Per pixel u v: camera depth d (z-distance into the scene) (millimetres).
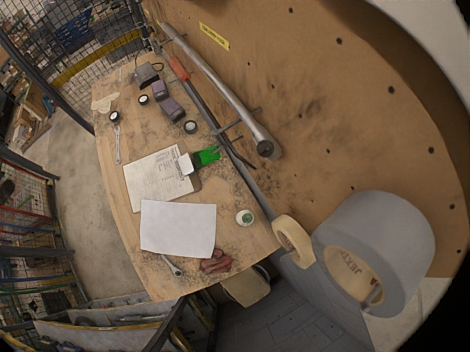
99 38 2110
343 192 144
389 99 65
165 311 671
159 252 523
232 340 474
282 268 806
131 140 770
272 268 1115
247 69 227
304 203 244
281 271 891
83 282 1100
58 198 1580
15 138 1776
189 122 730
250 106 280
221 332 588
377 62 63
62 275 958
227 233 554
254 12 145
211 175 659
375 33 53
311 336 268
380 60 60
